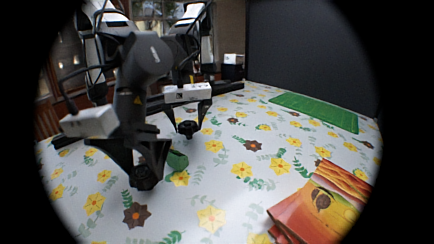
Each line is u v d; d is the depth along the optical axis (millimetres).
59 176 247
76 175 260
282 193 228
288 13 641
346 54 489
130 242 155
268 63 903
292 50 730
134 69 149
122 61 165
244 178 270
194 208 216
